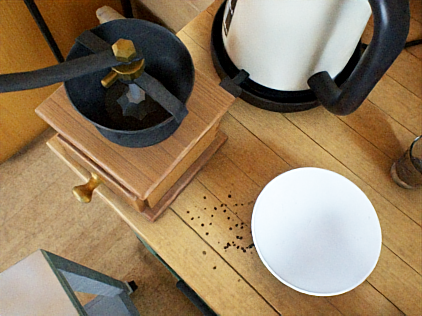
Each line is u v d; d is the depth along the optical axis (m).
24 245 1.318
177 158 0.372
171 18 1.142
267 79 0.468
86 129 0.376
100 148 0.371
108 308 1.062
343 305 0.438
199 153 0.461
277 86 0.474
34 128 1.391
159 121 0.378
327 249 0.441
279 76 0.457
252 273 0.443
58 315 0.505
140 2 1.215
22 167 1.399
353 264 0.415
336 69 0.469
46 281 0.517
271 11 0.390
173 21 1.146
